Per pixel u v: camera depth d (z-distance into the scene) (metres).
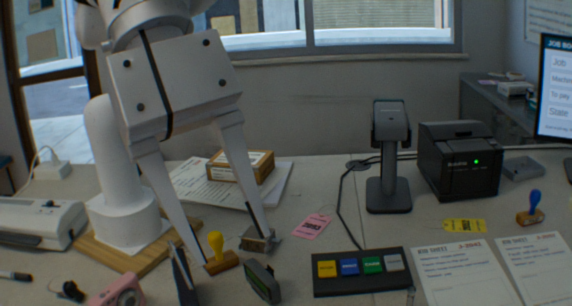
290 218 0.822
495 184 0.817
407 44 2.230
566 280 0.548
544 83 0.855
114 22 0.297
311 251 0.715
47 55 2.276
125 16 0.293
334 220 0.806
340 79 2.287
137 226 0.694
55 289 0.595
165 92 0.289
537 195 0.693
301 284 0.633
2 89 2.330
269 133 2.417
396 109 0.798
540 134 0.893
